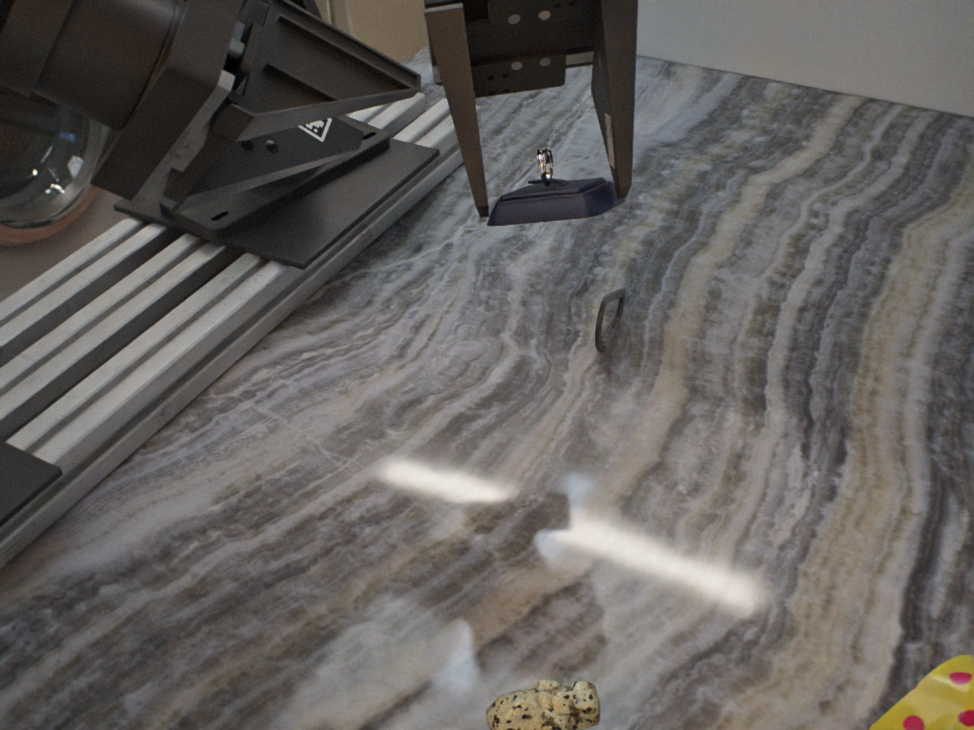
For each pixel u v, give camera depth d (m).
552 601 0.574
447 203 0.898
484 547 0.605
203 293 0.741
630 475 0.644
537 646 0.552
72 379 0.691
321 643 0.559
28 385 0.671
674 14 1.066
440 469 0.655
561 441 0.670
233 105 0.389
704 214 0.868
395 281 0.813
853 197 0.879
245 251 0.778
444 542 0.609
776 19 1.017
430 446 0.671
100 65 0.392
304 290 0.790
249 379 0.730
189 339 0.701
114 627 0.573
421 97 0.968
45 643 0.566
